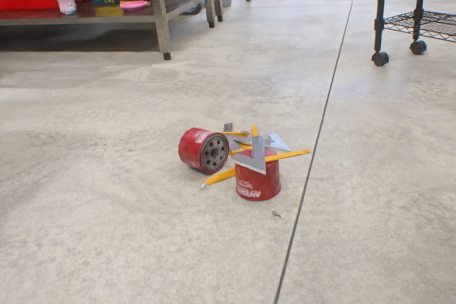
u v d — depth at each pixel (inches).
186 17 106.24
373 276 26.57
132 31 96.82
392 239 29.38
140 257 29.91
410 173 36.40
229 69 66.12
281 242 30.06
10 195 38.65
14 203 37.42
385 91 53.03
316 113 48.91
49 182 40.12
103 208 35.60
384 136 42.66
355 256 28.24
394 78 56.77
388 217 31.49
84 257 30.40
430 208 32.01
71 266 29.68
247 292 26.29
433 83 54.06
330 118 47.42
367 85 55.33
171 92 59.11
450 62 60.55
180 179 38.65
